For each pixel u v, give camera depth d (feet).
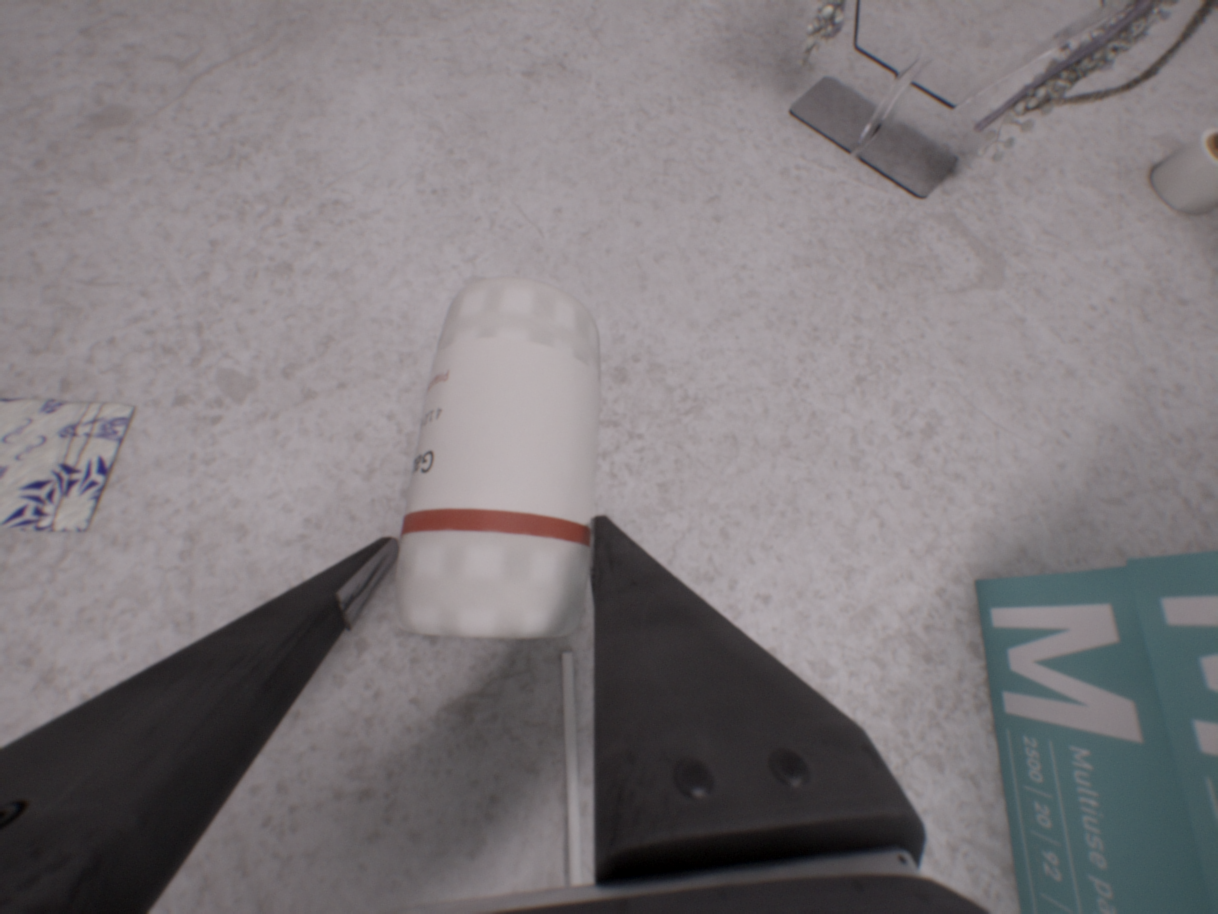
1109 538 0.678
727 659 0.244
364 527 0.578
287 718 0.504
